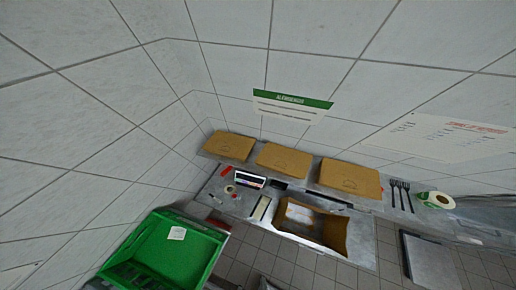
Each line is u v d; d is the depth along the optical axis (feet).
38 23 0.687
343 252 2.036
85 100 0.952
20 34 0.659
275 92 1.388
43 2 0.676
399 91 1.010
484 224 2.460
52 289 1.290
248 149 2.152
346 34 0.822
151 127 1.493
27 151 0.824
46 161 0.910
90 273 1.592
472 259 4.559
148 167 1.689
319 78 1.118
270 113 1.715
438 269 4.181
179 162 2.202
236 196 2.625
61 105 0.866
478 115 0.983
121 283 1.559
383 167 1.999
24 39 0.673
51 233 1.100
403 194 1.929
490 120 0.987
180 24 1.091
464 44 0.708
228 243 4.823
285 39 0.949
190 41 1.196
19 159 0.811
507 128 0.991
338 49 0.902
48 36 0.726
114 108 1.121
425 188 1.986
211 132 2.713
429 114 1.083
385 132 1.390
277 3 0.799
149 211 2.057
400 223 4.951
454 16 0.642
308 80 1.165
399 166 1.849
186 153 2.268
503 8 0.584
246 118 2.013
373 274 4.322
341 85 1.111
